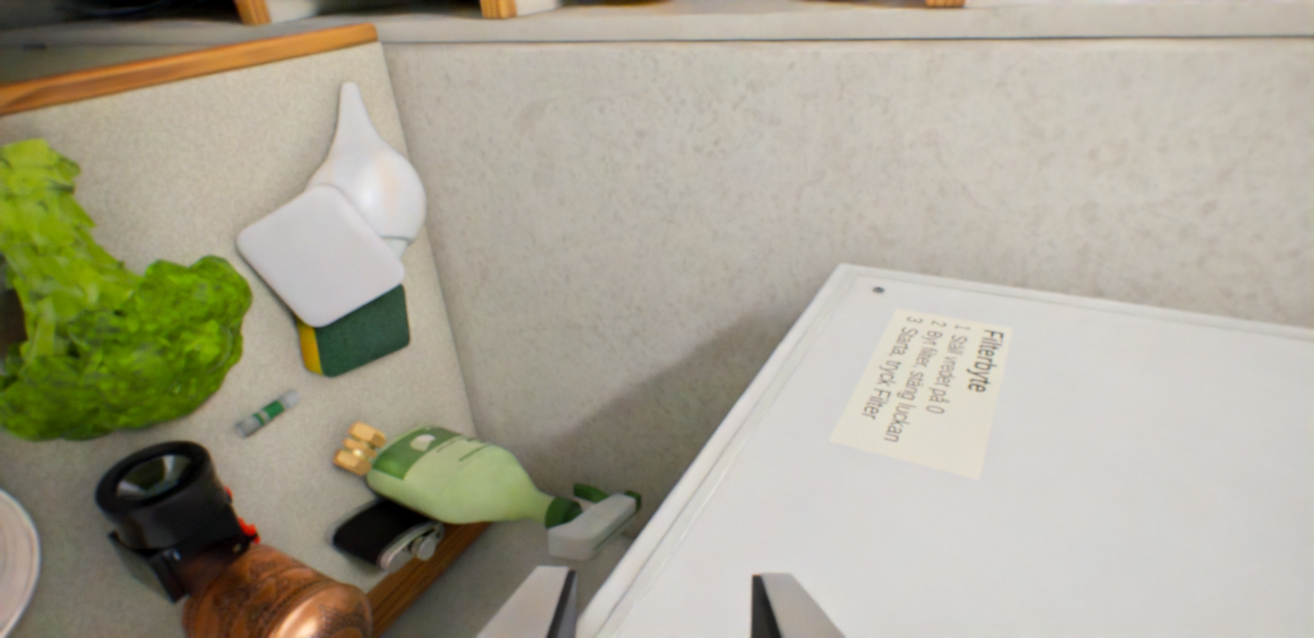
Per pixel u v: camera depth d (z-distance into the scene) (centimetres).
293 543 64.2
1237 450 27.9
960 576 23.7
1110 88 38.4
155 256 49.8
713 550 25.5
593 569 75.5
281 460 61.6
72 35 94.1
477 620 70.9
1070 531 25.0
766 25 49.0
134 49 83.1
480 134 62.3
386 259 55.3
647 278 60.5
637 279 61.1
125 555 49.5
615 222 59.4
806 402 32.9
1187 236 39.8
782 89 47.3
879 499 27.1
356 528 66.5
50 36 97.0
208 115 51.2
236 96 52.7
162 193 49.5
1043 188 42.3
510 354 74.4
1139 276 41.9
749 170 51.2
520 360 74.0
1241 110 36.1
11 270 40.3
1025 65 39.9
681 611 23.3
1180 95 37.1
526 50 56.0
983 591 23.1
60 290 40.0
